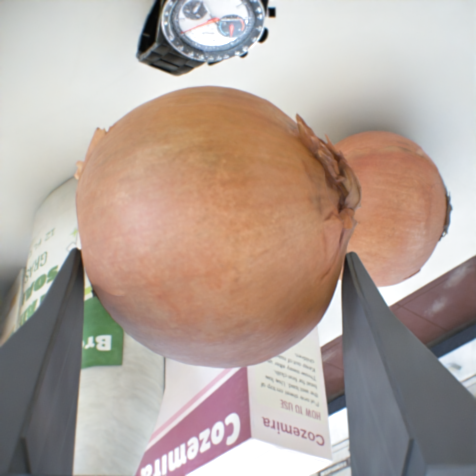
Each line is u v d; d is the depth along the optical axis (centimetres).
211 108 19.8
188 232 18.6
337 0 35.3
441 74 39.0
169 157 19.0
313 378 48.7
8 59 36.6
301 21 36.1
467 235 48.9
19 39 35.8
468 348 210.7
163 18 29.0
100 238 19.5
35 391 17.1
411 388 17.8
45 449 17.8
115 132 20.5
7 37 35.6
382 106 40.4
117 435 34.0
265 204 18.9
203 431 46.7
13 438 15.9
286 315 20.0
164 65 32.7
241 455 44.5
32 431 16.5
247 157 19.0
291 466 46.0
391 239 37.3
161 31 29.9
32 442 16.6
